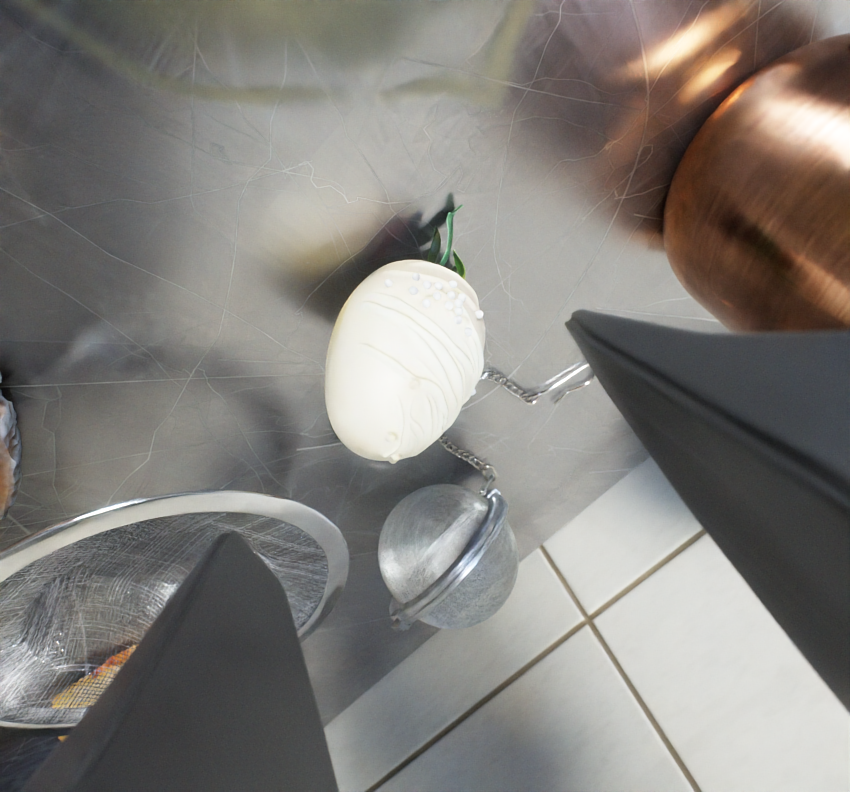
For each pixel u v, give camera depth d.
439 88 0.153
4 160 0.129
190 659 0.071
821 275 0.155
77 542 0.160
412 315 0.155
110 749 0.058
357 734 0.399
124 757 0.058
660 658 0.315
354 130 0.152
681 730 0.300
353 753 0.396
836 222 0.152
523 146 0.174
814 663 0.064
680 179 0.190
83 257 0.147
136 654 0.070
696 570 0.319
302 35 0.134
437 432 0.159
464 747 0.357
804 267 0.158
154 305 0.161
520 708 0.346
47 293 0.149
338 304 0.183
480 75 0.156
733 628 0.302
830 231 0.153
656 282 0.235
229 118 0.140
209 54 0.131
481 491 0.263
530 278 0.207
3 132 0.126
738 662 0.296
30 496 0.185
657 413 0.059
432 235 0.181
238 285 0.167
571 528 0.364
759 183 0.167
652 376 0.056
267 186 0.153
